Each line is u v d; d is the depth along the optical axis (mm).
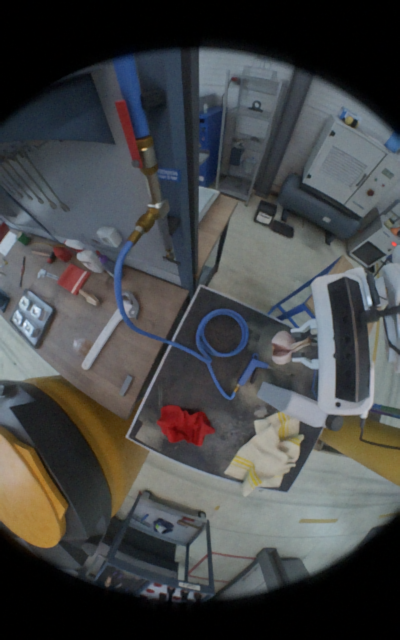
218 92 877
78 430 513
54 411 467
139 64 55
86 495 320
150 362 667
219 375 536
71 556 205
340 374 120
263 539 1002
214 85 806
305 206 1485
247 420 500
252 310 581
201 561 934
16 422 306
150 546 881
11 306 751
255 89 734
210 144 1271
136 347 682
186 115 156
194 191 322
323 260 1737
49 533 183
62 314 724
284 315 788
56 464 308
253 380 513
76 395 647
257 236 1811
